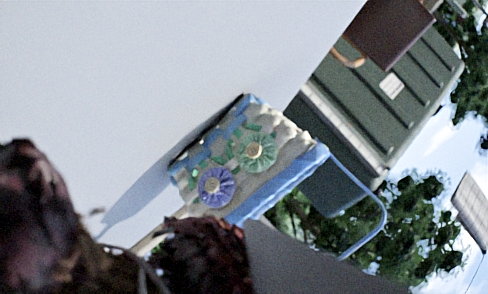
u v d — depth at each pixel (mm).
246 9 312
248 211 454
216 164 490
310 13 448
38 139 229
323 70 2731
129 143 356
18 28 147
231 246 72
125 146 354
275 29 404
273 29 400
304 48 566
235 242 71
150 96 310
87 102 243
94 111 259
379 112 2722
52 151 255
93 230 497
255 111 494
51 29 165
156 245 3259
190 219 74
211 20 283
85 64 209
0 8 129
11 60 158
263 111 494
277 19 384
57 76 197
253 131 489
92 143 296
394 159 2594
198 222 72
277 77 588
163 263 65
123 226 616
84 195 370
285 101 816
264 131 482
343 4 526
